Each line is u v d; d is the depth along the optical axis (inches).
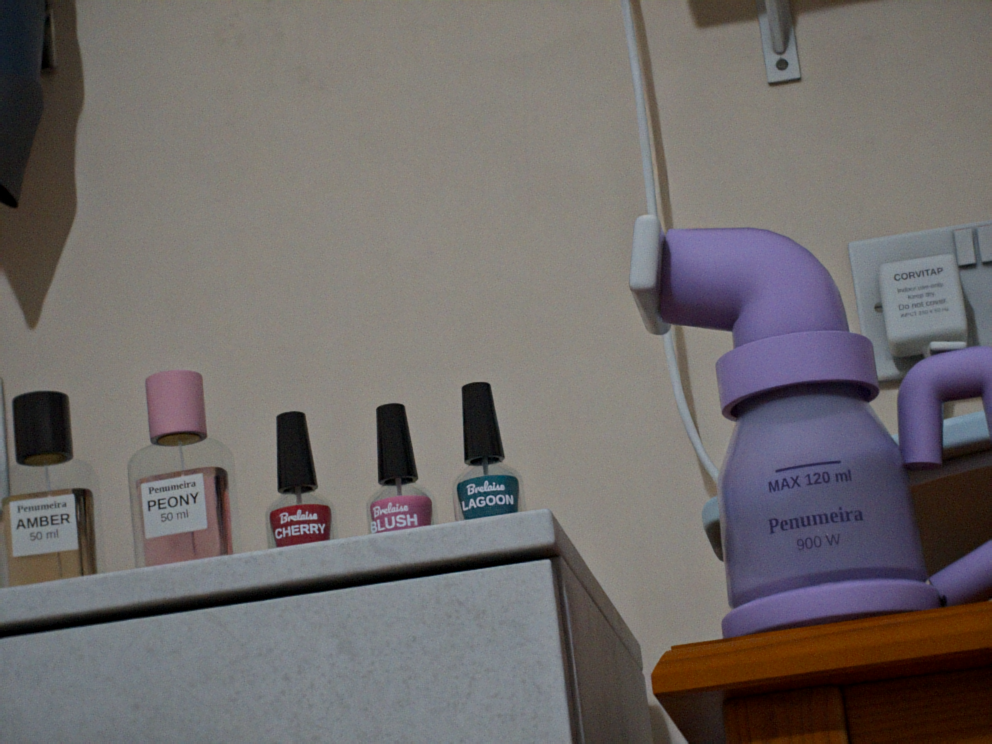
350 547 50.71
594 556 66.18
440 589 50.28
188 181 70.00
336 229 69.13
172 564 51.14
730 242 49.67
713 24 69.07
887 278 64.90
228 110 70.33
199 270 69.37
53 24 71.46
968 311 66.00
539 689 49.58
